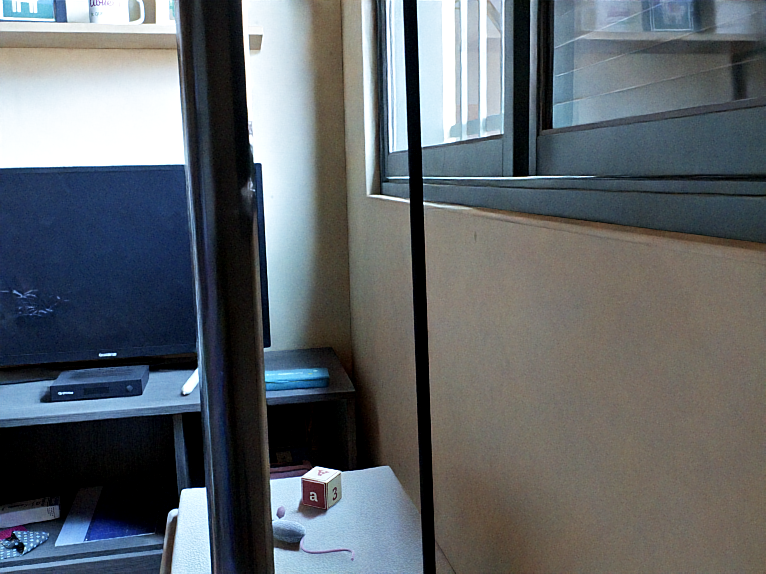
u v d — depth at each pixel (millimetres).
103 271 1590
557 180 710
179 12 188
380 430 1533
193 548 731
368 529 761
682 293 444
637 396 502
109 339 1614
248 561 209
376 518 785
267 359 1774
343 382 1563
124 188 1572
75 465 1802
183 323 1641
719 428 416
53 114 1679
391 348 1367
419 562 695
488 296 803
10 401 1483
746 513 397
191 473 1613
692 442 442
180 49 191
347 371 1911
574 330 594
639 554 511
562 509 637
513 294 726
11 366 1745
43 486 1785
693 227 477
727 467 411
